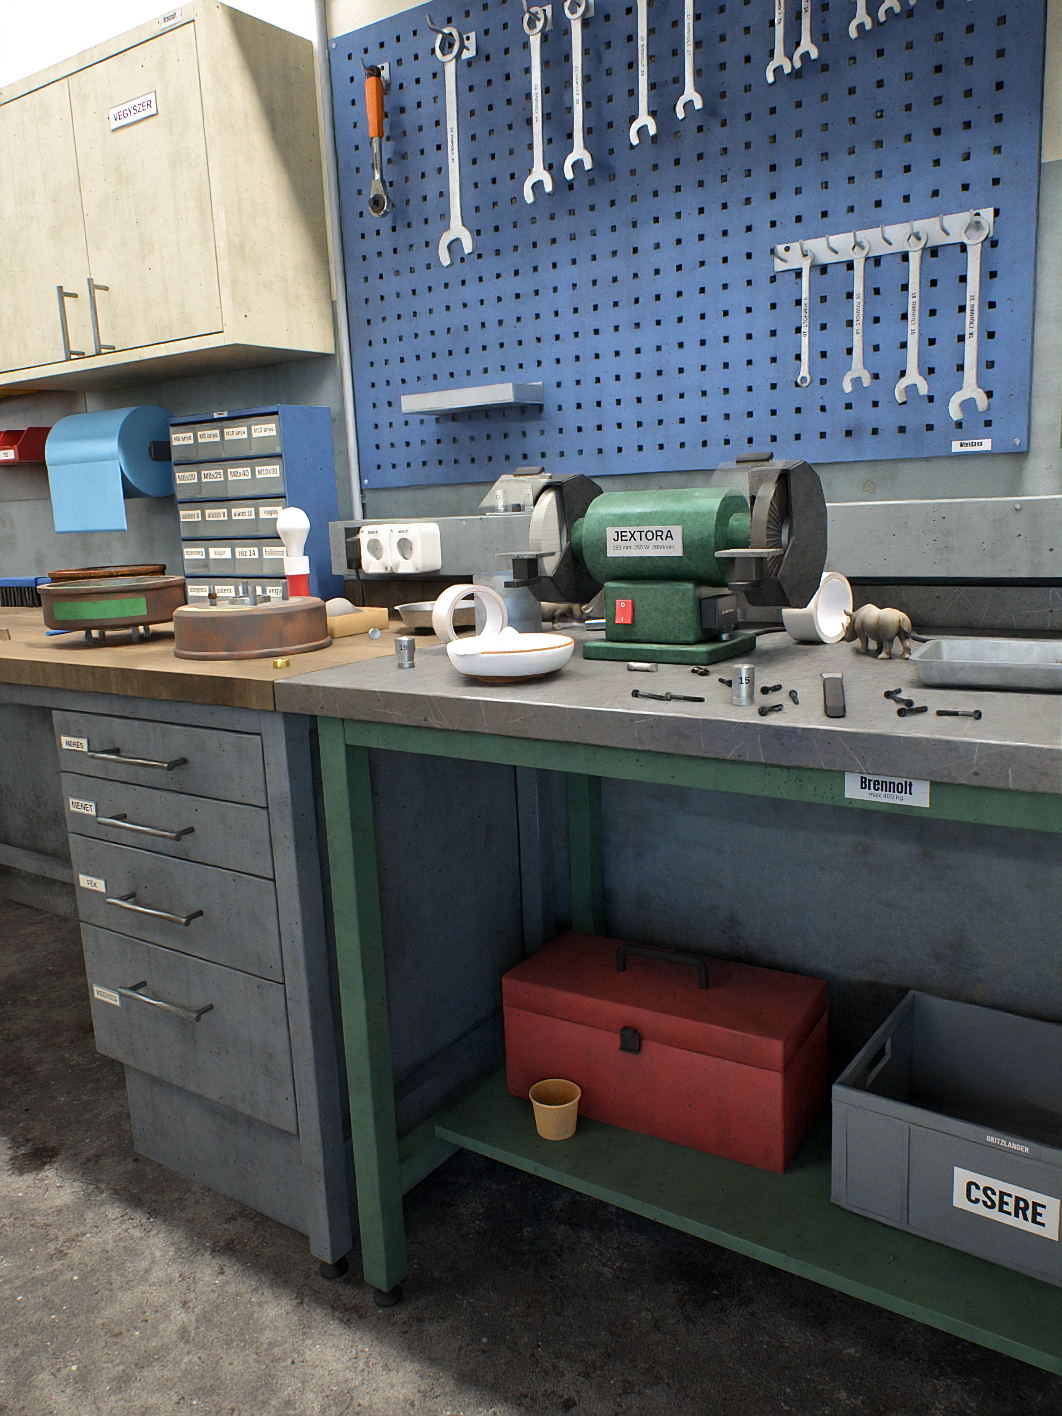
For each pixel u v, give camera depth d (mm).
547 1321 1483
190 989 1649
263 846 1490
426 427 1999
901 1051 1507
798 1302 1496
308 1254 1639
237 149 1890
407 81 1886
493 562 1845
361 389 2071
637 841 1924
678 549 1309
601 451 1824
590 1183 1418
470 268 1882
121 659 1613
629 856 1940
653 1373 1388
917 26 1421
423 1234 1674
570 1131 1519
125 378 2340
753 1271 1559
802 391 1593
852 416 1559
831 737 953
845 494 1605
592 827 1882
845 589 1453
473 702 1177
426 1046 1788
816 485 1309
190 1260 1638
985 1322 1153
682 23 1596
